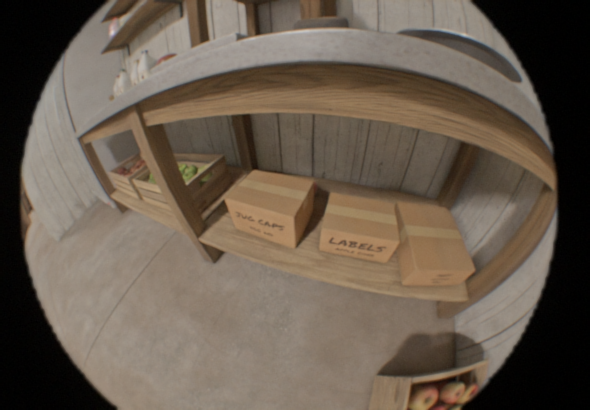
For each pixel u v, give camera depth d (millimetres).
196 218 617
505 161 329
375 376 361
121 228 948
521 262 186
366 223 502
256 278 707
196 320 551
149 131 369
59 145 706
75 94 517
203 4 267
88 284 570
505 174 332
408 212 551
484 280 303
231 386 370
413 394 192
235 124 808
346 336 500
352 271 506
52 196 708
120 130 411
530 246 153
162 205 756
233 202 564
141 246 833
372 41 120
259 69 208
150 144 383
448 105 150
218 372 405
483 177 465
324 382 382
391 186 826
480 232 451
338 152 819
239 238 634
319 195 811
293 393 359
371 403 284
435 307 510
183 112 295
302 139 838
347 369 408
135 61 586
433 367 328
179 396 302
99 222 999
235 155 1053
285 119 798
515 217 271
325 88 201
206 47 180
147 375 330
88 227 948
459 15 211
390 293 442
